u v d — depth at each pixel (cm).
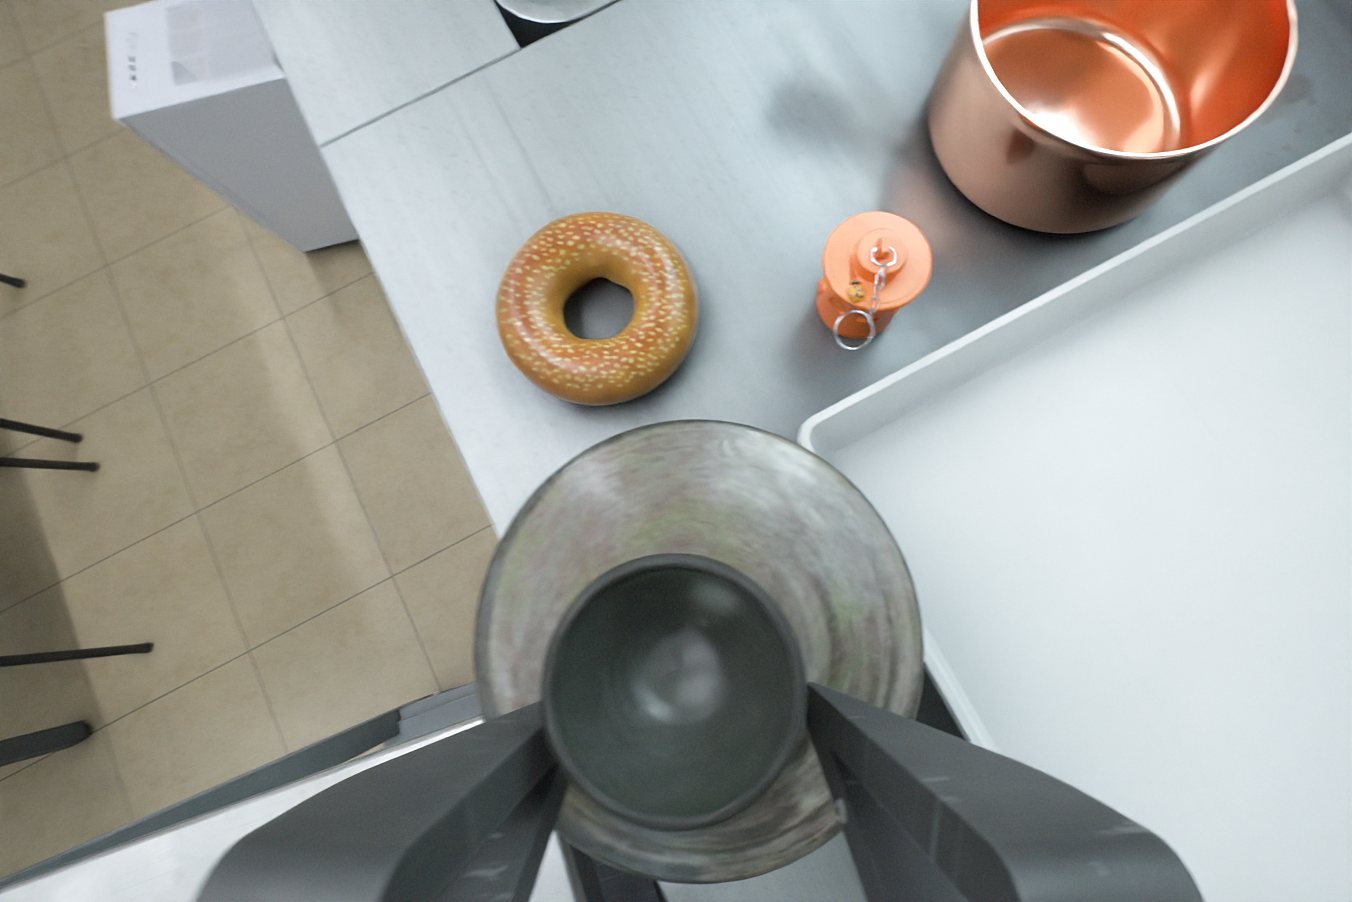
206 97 91.7
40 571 124.1
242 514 124.2
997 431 29.2
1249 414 28.8
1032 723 26.9
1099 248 30.9
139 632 121.0
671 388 30.7
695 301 29.1
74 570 123.8
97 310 133.5
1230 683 26.8
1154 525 28.1
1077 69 32.4
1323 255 29.9
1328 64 32.0
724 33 34.1
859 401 26.1
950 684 24.2
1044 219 29.3
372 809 7.2
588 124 33.5
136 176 138.8
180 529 124.2
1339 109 31.6
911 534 28.6
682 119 33.3
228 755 116.2
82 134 141.4
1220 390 29.0
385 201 33.3
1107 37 32.4
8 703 119.9
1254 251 30.1
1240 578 27.5
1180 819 26.0
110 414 129.2
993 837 6.5
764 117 33.1
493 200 33.0
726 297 31.4
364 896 5.9
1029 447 29.0
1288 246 30.0
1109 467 28.6
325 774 37.5
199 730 117.3
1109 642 27.3
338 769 37.5
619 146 33.2
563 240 28.7
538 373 28.1
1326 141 31.3
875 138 32.5
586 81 34.0
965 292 30.8
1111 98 32.0
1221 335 29.5
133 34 93.9
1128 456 28.7
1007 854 6.2
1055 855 6.2
